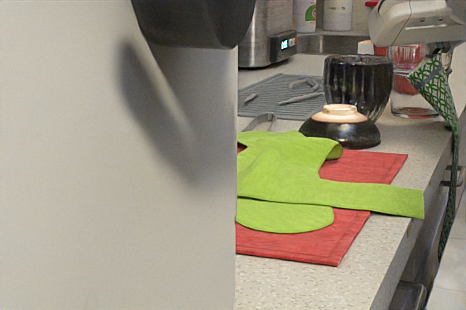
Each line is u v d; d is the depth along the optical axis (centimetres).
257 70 153.1
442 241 102.6
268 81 136.0
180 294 27.7
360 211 66.1
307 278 53.0
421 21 90.3
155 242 25.4
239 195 68.6
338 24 236.1
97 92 21.1
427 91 98.5
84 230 21.1
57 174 19.6
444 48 99.9
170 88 25.5
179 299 27.7
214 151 29.7
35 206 18.8
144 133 24.0
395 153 86.0
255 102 116.8
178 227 27.0
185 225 27.6
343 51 223.8
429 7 89.4
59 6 19.1
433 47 99.2
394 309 83.5
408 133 97.6
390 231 62.3
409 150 88.9
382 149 89.3
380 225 63.7
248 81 139.1
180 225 27.2
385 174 77.5
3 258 17.8
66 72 19.6
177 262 27.2
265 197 68.0
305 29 230.5
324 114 91.5
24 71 18.0
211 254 30.3
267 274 53.6
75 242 20.7
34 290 19.1
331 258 55.6
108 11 21.3
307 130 90.8
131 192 23.5
